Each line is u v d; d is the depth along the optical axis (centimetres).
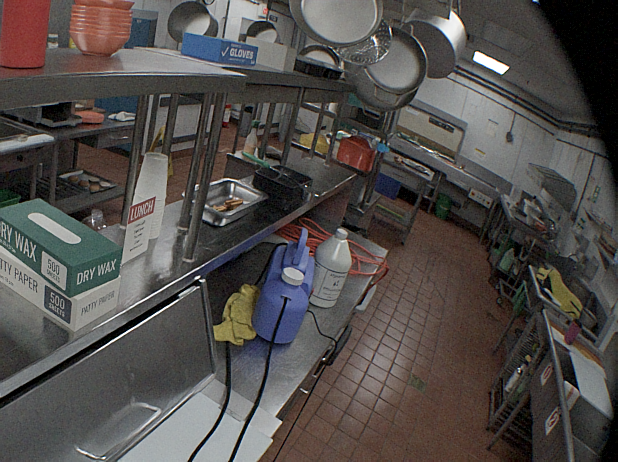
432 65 156.8
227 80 86.8
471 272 457.6
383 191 637.3
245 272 183.9
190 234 113.5
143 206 106.8
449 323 347.9
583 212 281.5
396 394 264.4
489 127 518.5
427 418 246.5
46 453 85.8
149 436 106.7
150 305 104.4
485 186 523.5
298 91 152.3
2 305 93.6
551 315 200.7
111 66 68.5
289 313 139.2
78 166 527.9
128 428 102.2
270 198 157.4
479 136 538.5
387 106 207.8
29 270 91.7
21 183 392.5
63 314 89.7
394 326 331.9
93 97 62.9
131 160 117.4
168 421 111.1
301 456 220.1
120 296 101.1
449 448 224.5
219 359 138.4
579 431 139.0
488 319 366.0
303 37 681.7
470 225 604.0
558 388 141.1
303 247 142.8
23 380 81.1
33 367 81.6
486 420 245.2
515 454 216.3
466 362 301.2
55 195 377.9
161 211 121.4
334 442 228.9
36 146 305.0
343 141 272.3
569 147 357.4
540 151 460.0
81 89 60.5
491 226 574.9
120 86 65.7
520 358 243.9
